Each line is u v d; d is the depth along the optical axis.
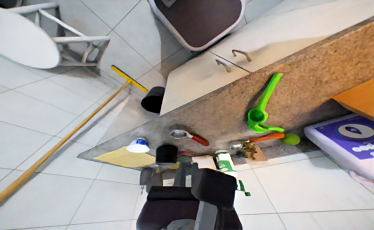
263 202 0.486
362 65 0.269
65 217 0.474
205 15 0.625
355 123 0.379
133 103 1.206
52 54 0.580
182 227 0.093
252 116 0.378
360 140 0.348
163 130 0.442
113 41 0.886
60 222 0.458
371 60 0.260
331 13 0.329
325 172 0.453
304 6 0.462
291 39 0.344
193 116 0.385
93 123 0.786
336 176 0.431
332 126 0.407
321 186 0.434
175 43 0.916
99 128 0.798
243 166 0.622
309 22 0.357
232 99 0.333
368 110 0.281
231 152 0.642
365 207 0.359
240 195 0.436
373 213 0.346
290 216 0.423
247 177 0.578
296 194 0.453
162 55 0.981
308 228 0.386
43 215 0.438
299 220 0.407
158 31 0.850
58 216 0.463
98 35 0.853
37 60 0.600
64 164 0.562
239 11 0.618
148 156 0.619
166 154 0.483
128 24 0.811
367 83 0.302
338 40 0.225
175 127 0.407
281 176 0.513
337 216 0.373
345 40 0.226
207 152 0.627
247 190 0.542
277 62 0.270
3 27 0.493
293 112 0.392
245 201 0.518
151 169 0.778
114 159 0.636
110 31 0.838
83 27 0.813
